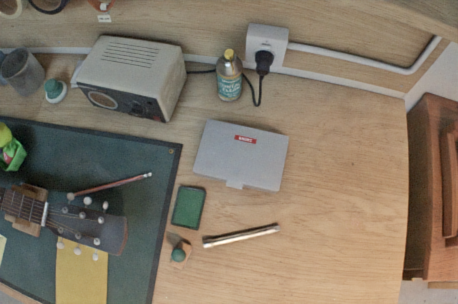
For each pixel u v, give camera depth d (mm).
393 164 663
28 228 588
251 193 643
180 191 633
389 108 710
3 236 593
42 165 654
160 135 684
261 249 606
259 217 627
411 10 256
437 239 546
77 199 630
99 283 570
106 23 612
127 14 580
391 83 648
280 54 586
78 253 530
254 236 603
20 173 646
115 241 522
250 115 700
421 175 656
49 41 687
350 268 590
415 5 259
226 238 599
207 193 643
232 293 577
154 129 688
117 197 633
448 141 576
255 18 551
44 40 683
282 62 609
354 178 653
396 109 710
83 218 534
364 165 663
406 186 646
